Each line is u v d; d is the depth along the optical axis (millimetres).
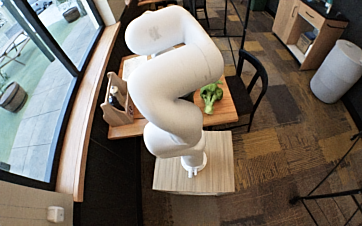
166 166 757
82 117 804
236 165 1440
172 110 258
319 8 1291
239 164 1441
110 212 844
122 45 1509
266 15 2856
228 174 702
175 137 331
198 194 1232
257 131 1584
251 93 1835
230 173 703
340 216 990
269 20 2731
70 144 724
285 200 1199
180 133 290
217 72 256
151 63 239
